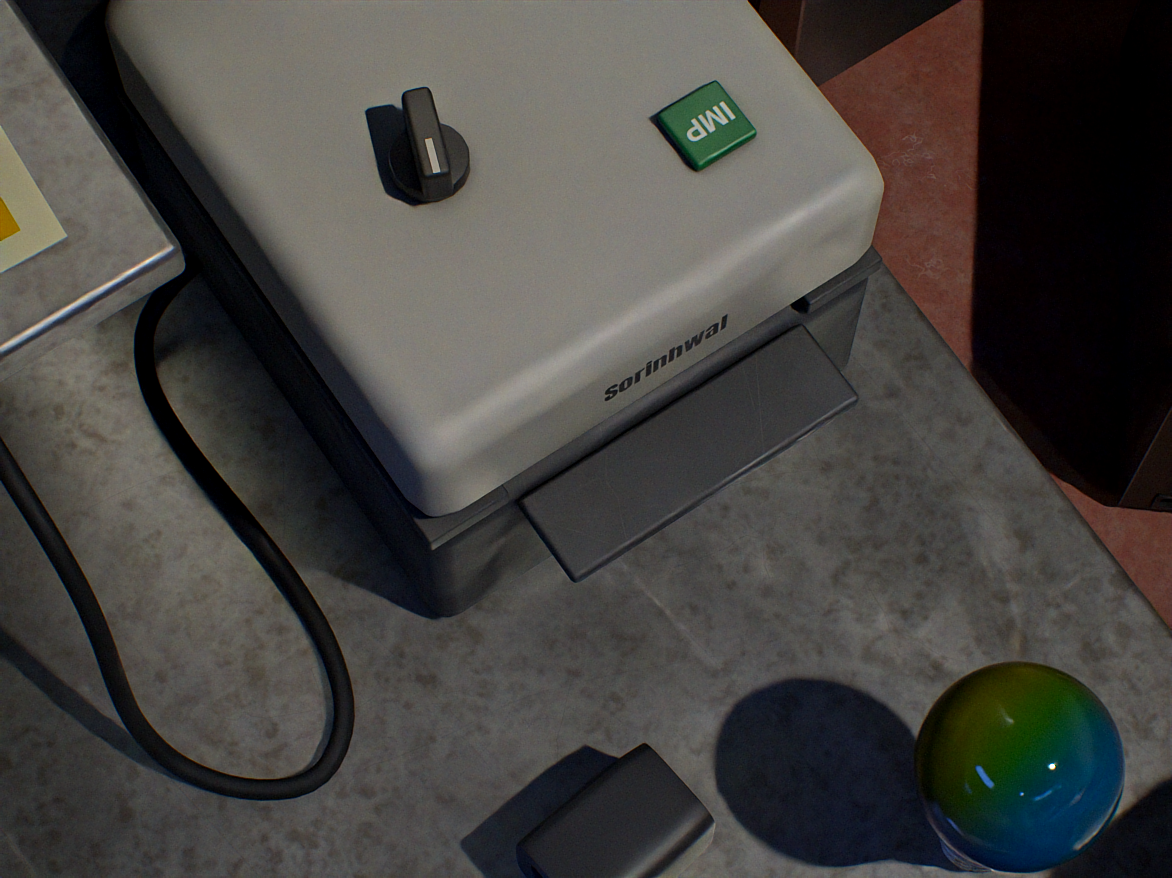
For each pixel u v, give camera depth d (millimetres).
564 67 803
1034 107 1932
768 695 887
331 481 914
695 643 894
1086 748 757
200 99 798
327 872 865
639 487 823
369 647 893
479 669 890
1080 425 1841
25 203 650
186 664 890
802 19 1616
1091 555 906
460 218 784
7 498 911
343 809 872
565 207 786
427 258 779
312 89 799
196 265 911
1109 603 900
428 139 767
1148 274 1758
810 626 896
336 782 876
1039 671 772
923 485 915
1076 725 758
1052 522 910
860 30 1683
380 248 780
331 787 875
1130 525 1815
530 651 892
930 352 933
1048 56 1948
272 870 865
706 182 789
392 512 839
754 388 835
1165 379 1668
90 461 916
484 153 792
